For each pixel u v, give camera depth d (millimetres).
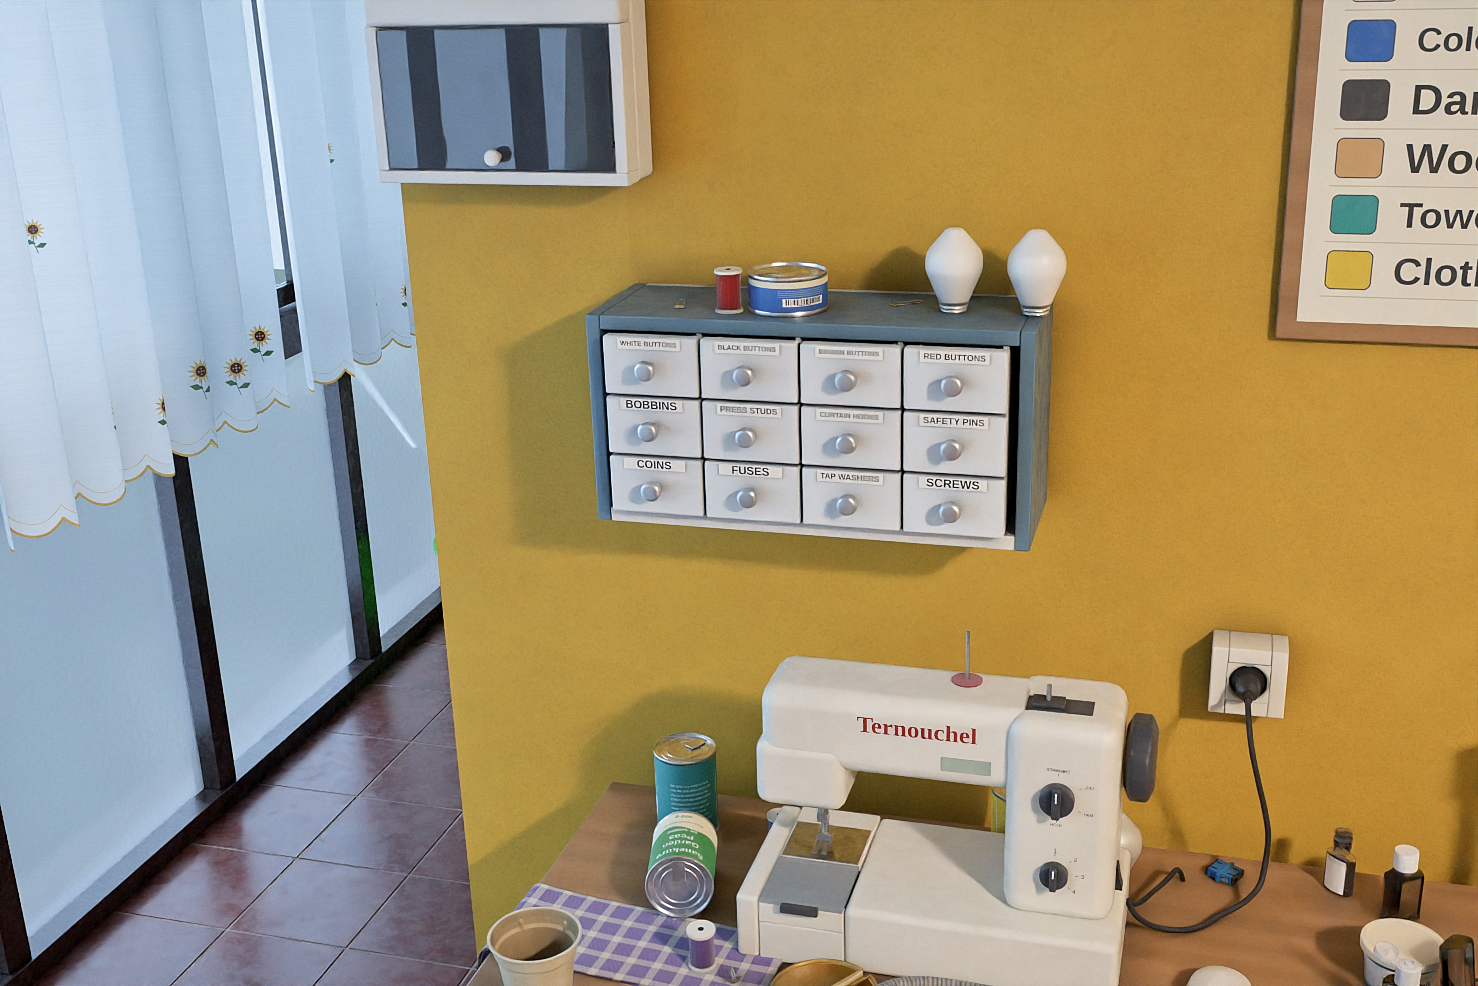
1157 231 1716
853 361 1668
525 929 1670
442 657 4241
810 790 1687
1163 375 1764
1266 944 1716
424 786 3611
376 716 3937
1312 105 1622
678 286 1874
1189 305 1732
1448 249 1630
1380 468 1732
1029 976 1632
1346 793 1863
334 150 3600
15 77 2650
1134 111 1683
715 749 1930
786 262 1777
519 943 1669
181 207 3018
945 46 1715
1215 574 1821
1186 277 1724
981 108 1725
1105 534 1842
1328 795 1870
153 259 3027
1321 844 1892
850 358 1665
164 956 3043
